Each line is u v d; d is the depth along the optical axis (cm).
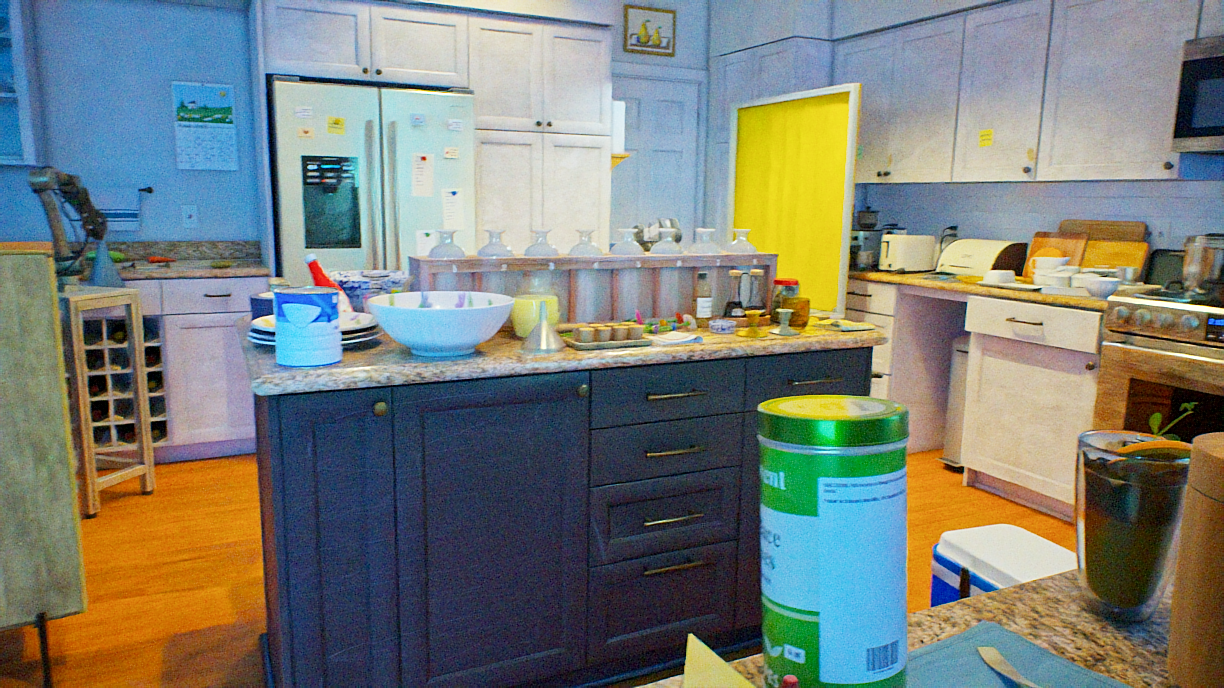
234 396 394.2
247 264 412.8
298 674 176.5
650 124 536.1
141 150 415.2
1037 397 339.2
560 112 441.7
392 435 177.0
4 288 197.5
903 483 55.6
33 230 401.1
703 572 220.1
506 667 198.1
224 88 425.8
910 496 364.5
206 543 303.9
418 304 200.2
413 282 210.3
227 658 229.1
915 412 423.7
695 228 562.0
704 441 212.6
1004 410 353.8
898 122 437.3
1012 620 71.0
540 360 186.0
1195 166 317.9
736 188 488.8
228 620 249.4
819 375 225.6
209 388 388.9
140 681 217.7
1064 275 332.3
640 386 201.6
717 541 219.7
